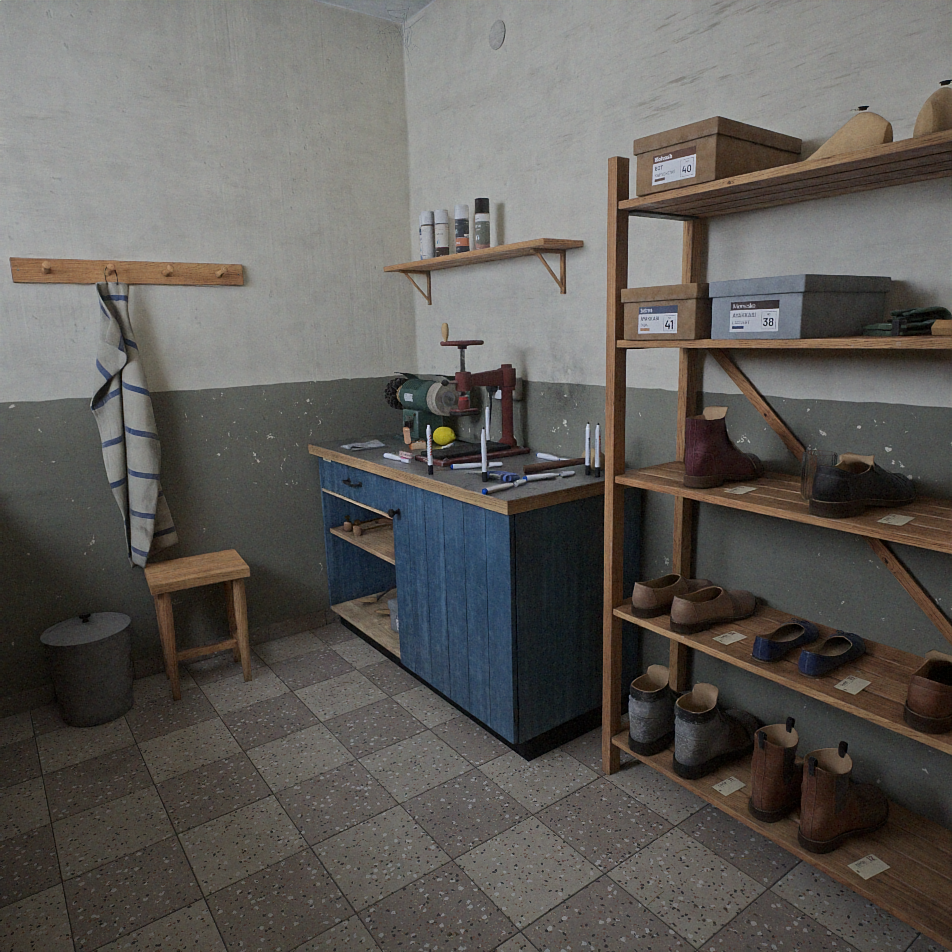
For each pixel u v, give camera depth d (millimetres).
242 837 1747
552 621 1971
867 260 1521
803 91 1577
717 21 1719
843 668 1490
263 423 2711
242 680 2544
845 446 1619
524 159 2351
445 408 2642
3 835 1779
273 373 2705
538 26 2208
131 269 2345
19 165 2139
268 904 1539
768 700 1887
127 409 2330
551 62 2186
